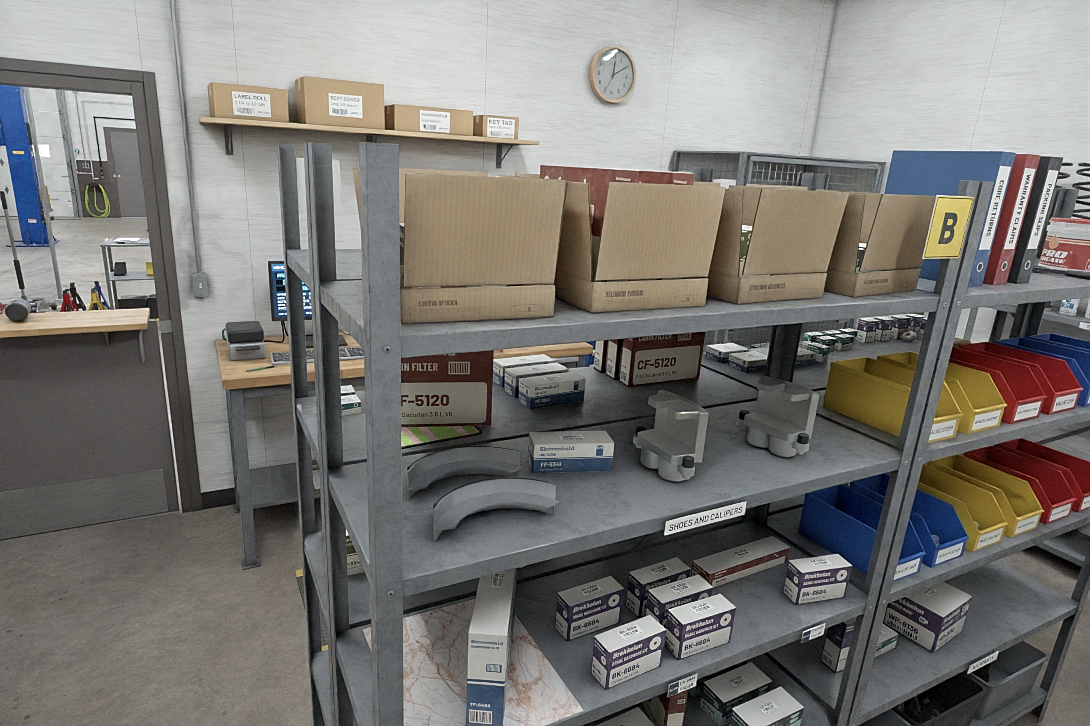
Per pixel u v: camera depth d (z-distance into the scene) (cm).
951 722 207.6
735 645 138.8
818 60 448.6
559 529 108.1
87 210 1587.4
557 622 139.8
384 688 96.7
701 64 406.4
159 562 298.9
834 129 451.4
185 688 230.5
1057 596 226.0
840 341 230.3
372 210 76.1
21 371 290.8
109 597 274.2
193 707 222.9
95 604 269.6
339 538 130.3
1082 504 204.7
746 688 167.3
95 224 1466.3
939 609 194.6
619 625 143.0
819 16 438.0
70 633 253.1
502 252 90.1
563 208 93.2
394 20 318.8
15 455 298.9
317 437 137.8
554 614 145.3
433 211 84.1
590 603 137.2
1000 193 144.4
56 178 1538.1
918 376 142.2
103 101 1541.4
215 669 239.6
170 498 335.7
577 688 125.1
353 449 133.1
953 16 376.5
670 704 153.9
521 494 112.6
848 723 168.4
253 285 323.9
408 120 312.3
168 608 269.7
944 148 387.6
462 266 88.6
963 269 133.8
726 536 180.4
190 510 341.2
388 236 77.8
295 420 157.2
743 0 407.1
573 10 358.7
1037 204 152.6
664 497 120.6
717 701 164.6
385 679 96.3
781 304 116.4
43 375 295.0
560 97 369.8
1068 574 328.9
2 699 221.9
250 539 295.8
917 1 393.7
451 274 88.5
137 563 297.3
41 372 294.3
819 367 209.3
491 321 92.4
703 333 186.1
